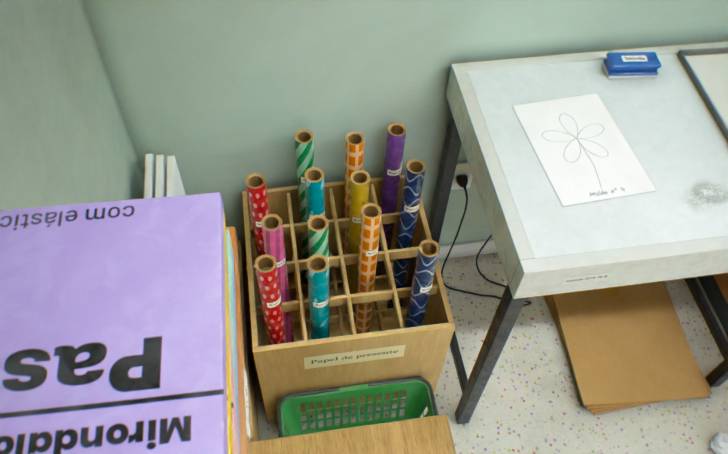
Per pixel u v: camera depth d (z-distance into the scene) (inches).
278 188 75.05
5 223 22.43
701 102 62.05
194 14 56.62
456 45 63.56
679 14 64.59
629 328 86.70
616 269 52.43
